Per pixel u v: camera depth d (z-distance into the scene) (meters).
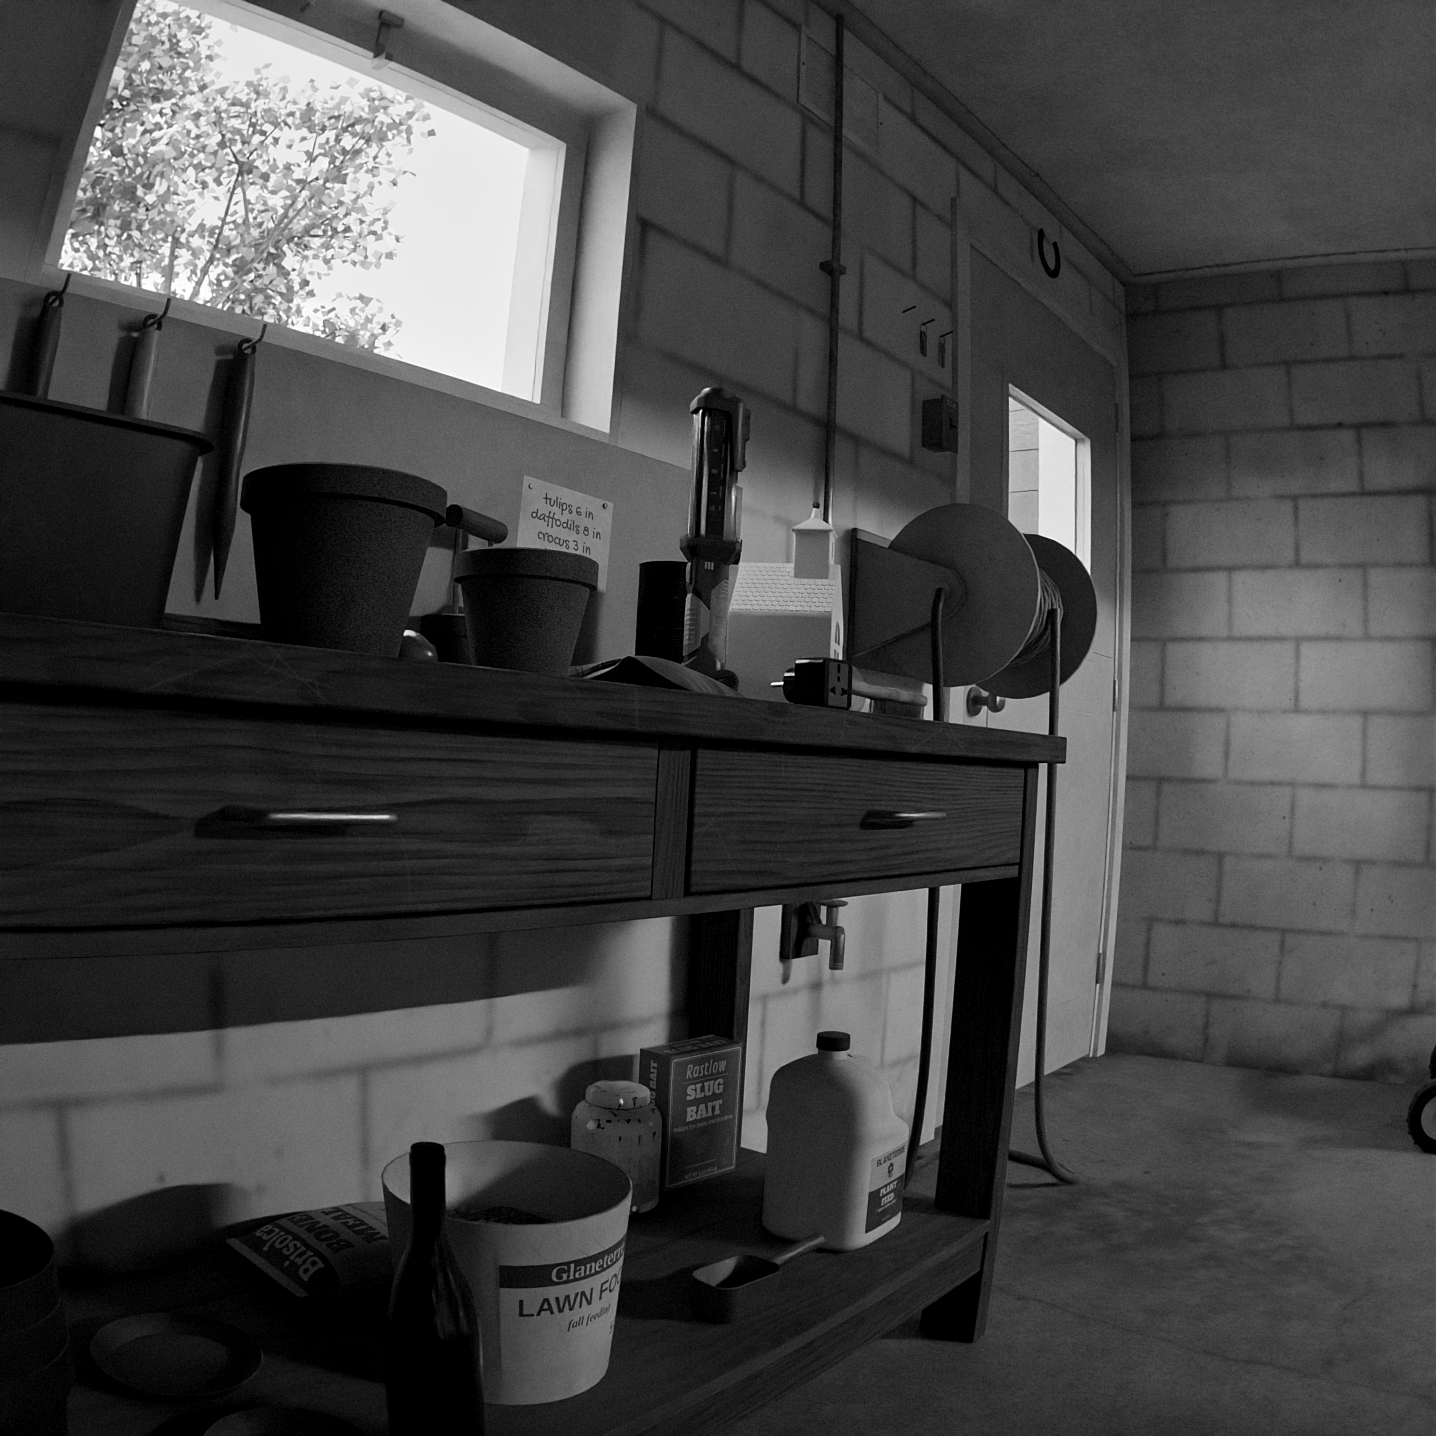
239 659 0.637
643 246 1.732
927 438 2.380
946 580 2.058
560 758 0.878
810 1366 1.172
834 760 1.160
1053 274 2.946
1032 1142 2.448
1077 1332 1.501
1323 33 1.867
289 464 0.783
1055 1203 2.058
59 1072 1.064
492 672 0.784
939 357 2.445
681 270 1.802
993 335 2.670
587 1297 0.984
